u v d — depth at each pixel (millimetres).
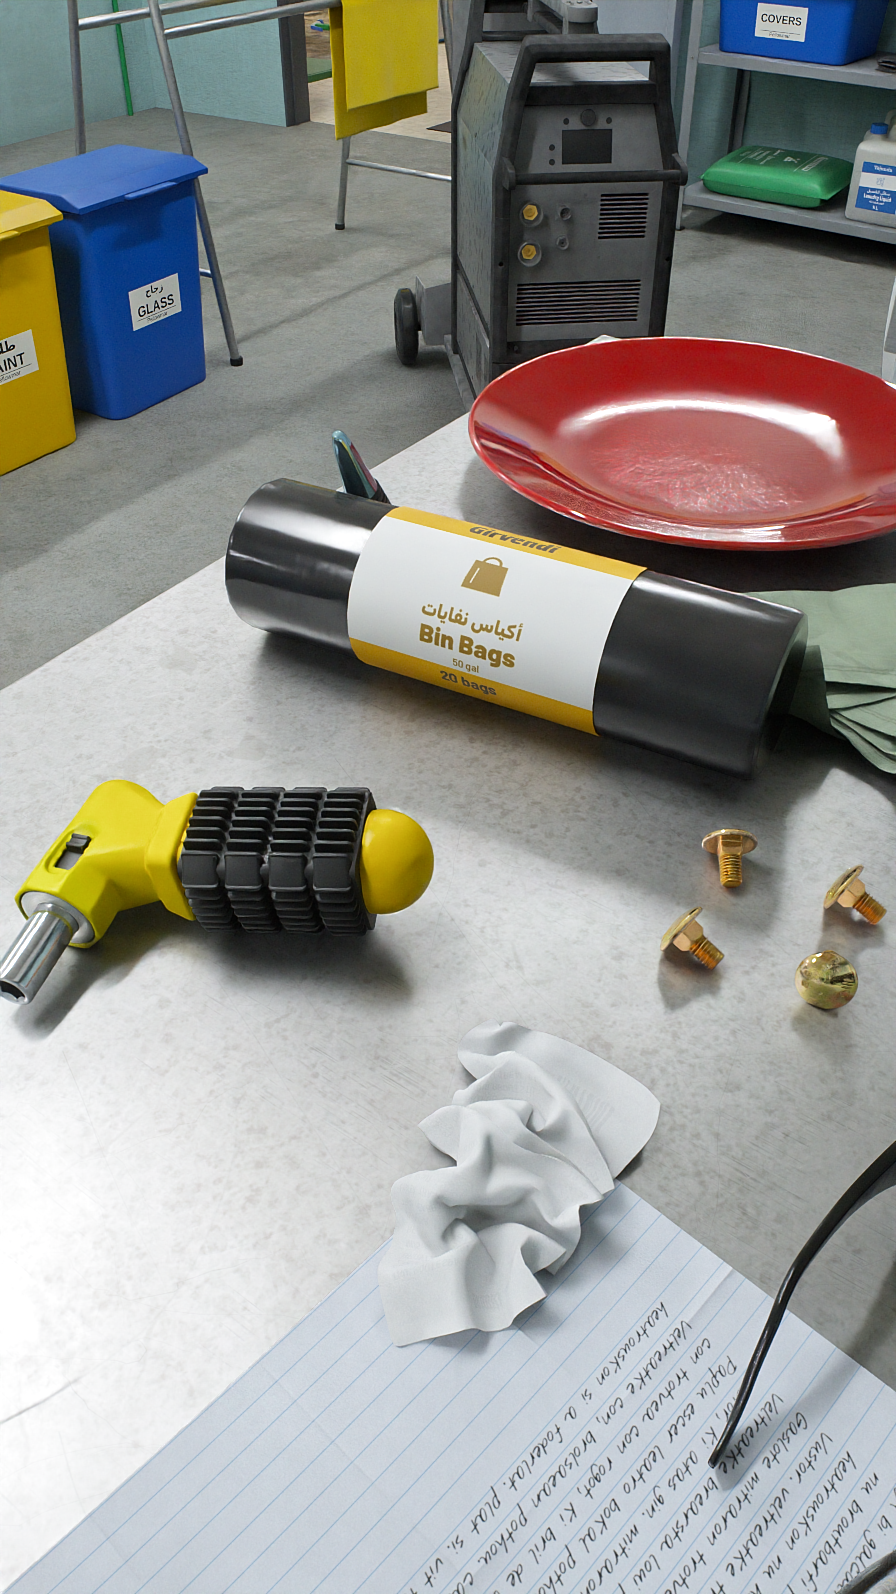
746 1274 321
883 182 3568
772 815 461
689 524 611
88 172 2616
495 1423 292
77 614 2199
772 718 465
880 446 672
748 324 3317
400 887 386
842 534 568
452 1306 305
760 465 667
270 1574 267
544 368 729
